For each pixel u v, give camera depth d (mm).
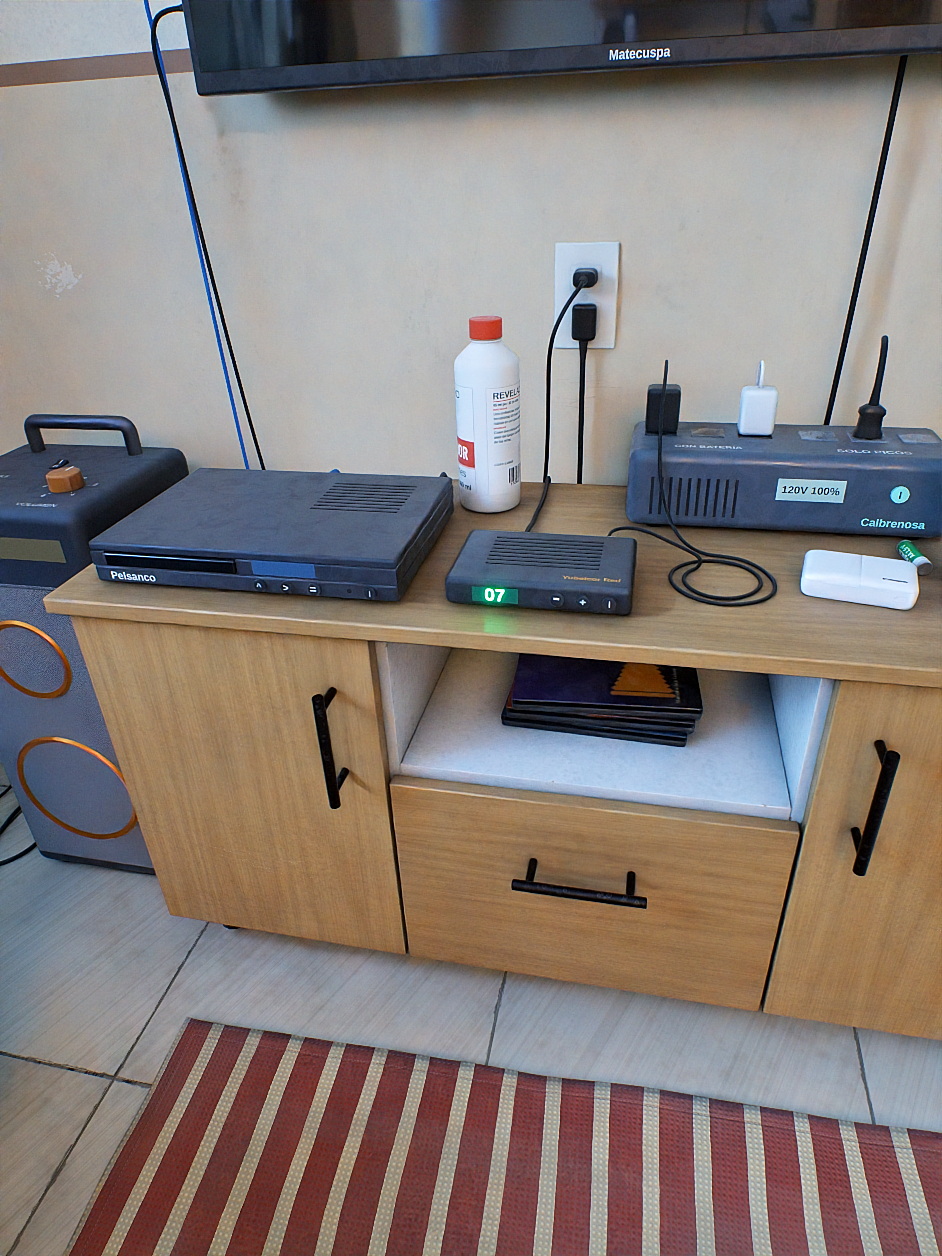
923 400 895
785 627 650
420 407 1023
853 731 646
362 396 1032
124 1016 937
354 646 709
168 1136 809
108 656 779
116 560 739
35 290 1054
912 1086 834
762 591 704
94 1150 807
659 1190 753
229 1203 757
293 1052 883
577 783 761
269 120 893
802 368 905
